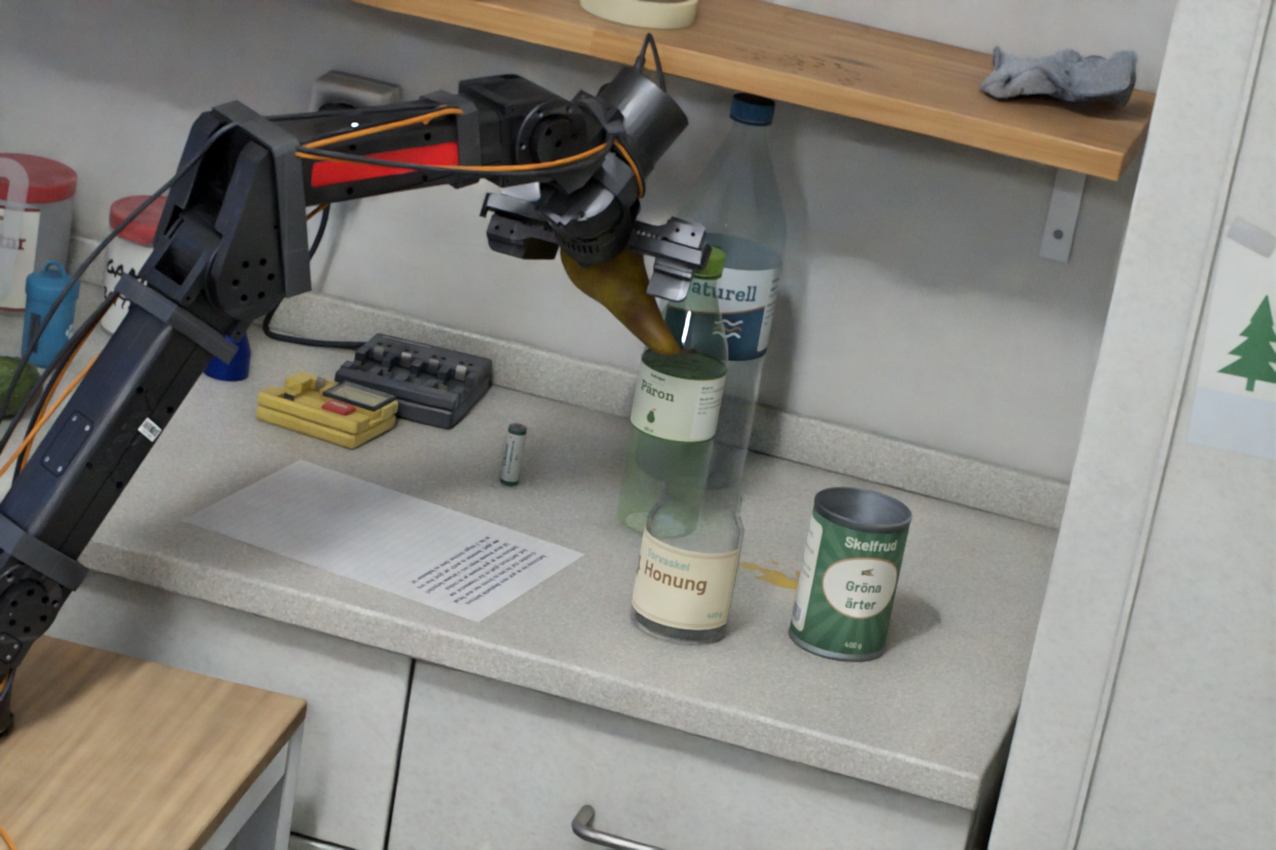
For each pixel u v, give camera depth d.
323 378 2.955
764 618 2.718
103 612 2.698
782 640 2.686
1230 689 2.382
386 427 2.936
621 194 2.559
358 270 3.095
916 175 2.923
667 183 2.986
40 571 2.408
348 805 2.700
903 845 2.582
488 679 2.627
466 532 2.776
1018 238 2.918
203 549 2.666
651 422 2.789
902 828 2.577
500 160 2.497
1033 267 2.924
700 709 2.567
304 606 2.627
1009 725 2.617
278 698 2.595
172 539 2.674
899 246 2.949
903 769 2.540
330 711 2.674
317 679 2.667
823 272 2.976
